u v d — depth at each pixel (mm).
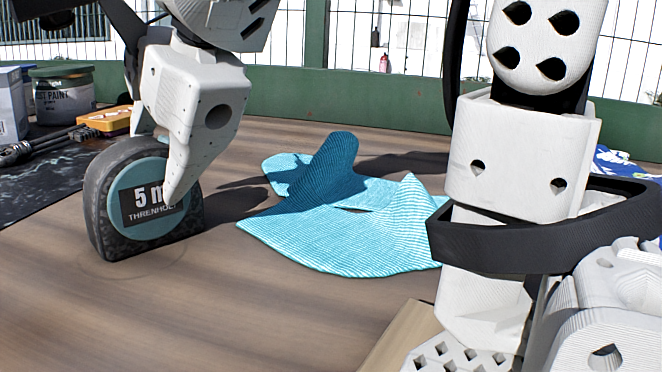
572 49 74
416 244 249
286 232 267
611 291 73
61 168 362
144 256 233
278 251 248
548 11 74
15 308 176
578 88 90
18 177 334
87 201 218
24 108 471
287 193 317
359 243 258
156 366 155
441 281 124
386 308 202
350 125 586
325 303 204
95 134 444
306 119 600
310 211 299
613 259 85
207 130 187
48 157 391
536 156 91
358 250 249
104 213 211
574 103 93
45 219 266
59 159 387
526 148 92
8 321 166
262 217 286
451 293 122
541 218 94
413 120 560
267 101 606
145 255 235
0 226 248
